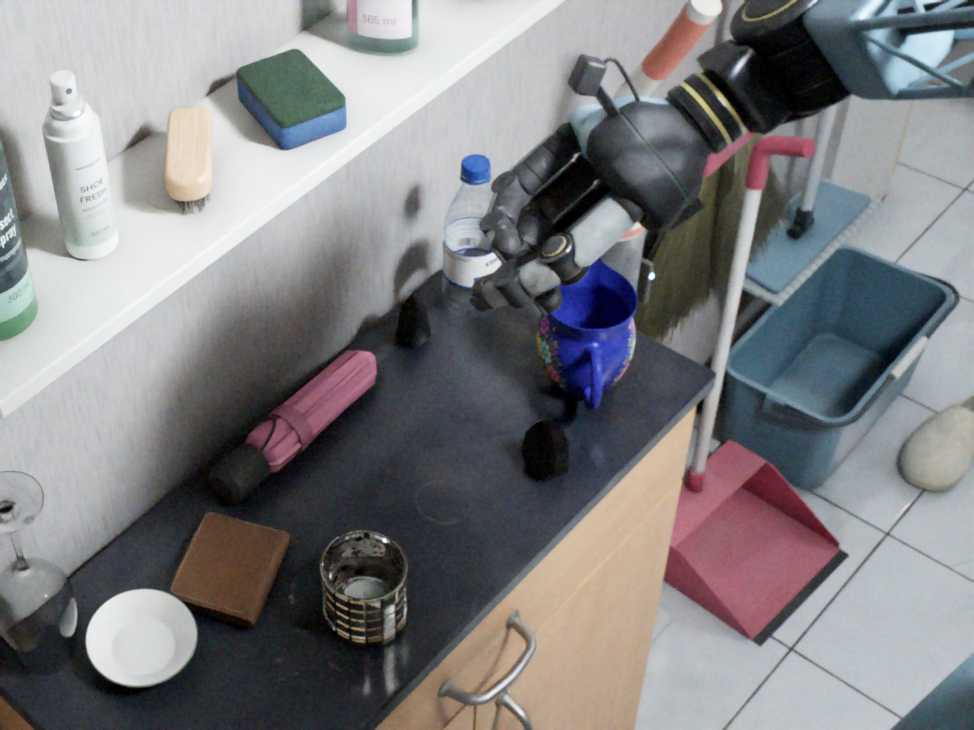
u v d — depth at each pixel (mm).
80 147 1124
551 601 1589
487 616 1473
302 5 1387
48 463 1428
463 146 1711
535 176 1142
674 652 2351
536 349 1655
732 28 1094
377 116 1292
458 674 1489
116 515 1550
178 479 1603
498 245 1103
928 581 2385
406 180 1657
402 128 1603
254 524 1505
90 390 1423
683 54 1602
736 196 2202
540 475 1511
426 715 1477
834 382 2705
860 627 2341
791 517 2502
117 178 1275
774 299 2405
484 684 1562
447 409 1607
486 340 1674
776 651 2329
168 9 1262
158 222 1225
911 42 1001
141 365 1463
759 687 2288
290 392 1686
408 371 1655
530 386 1616
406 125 1606
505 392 1614
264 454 1543
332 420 1598
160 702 1388
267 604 1453
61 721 1387
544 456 1498
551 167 1142
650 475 1633
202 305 1490
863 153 2813
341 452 1582
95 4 1199
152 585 1487
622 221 1085
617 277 1554
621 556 1689
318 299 1639
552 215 1158
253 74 1307
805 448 2471
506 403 1603
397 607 1375
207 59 1326
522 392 1611
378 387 1643
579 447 1546
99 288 1175
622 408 1577
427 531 1492
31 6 1152
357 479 1552
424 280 1789
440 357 1664
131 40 1247
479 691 1558
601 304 1598
